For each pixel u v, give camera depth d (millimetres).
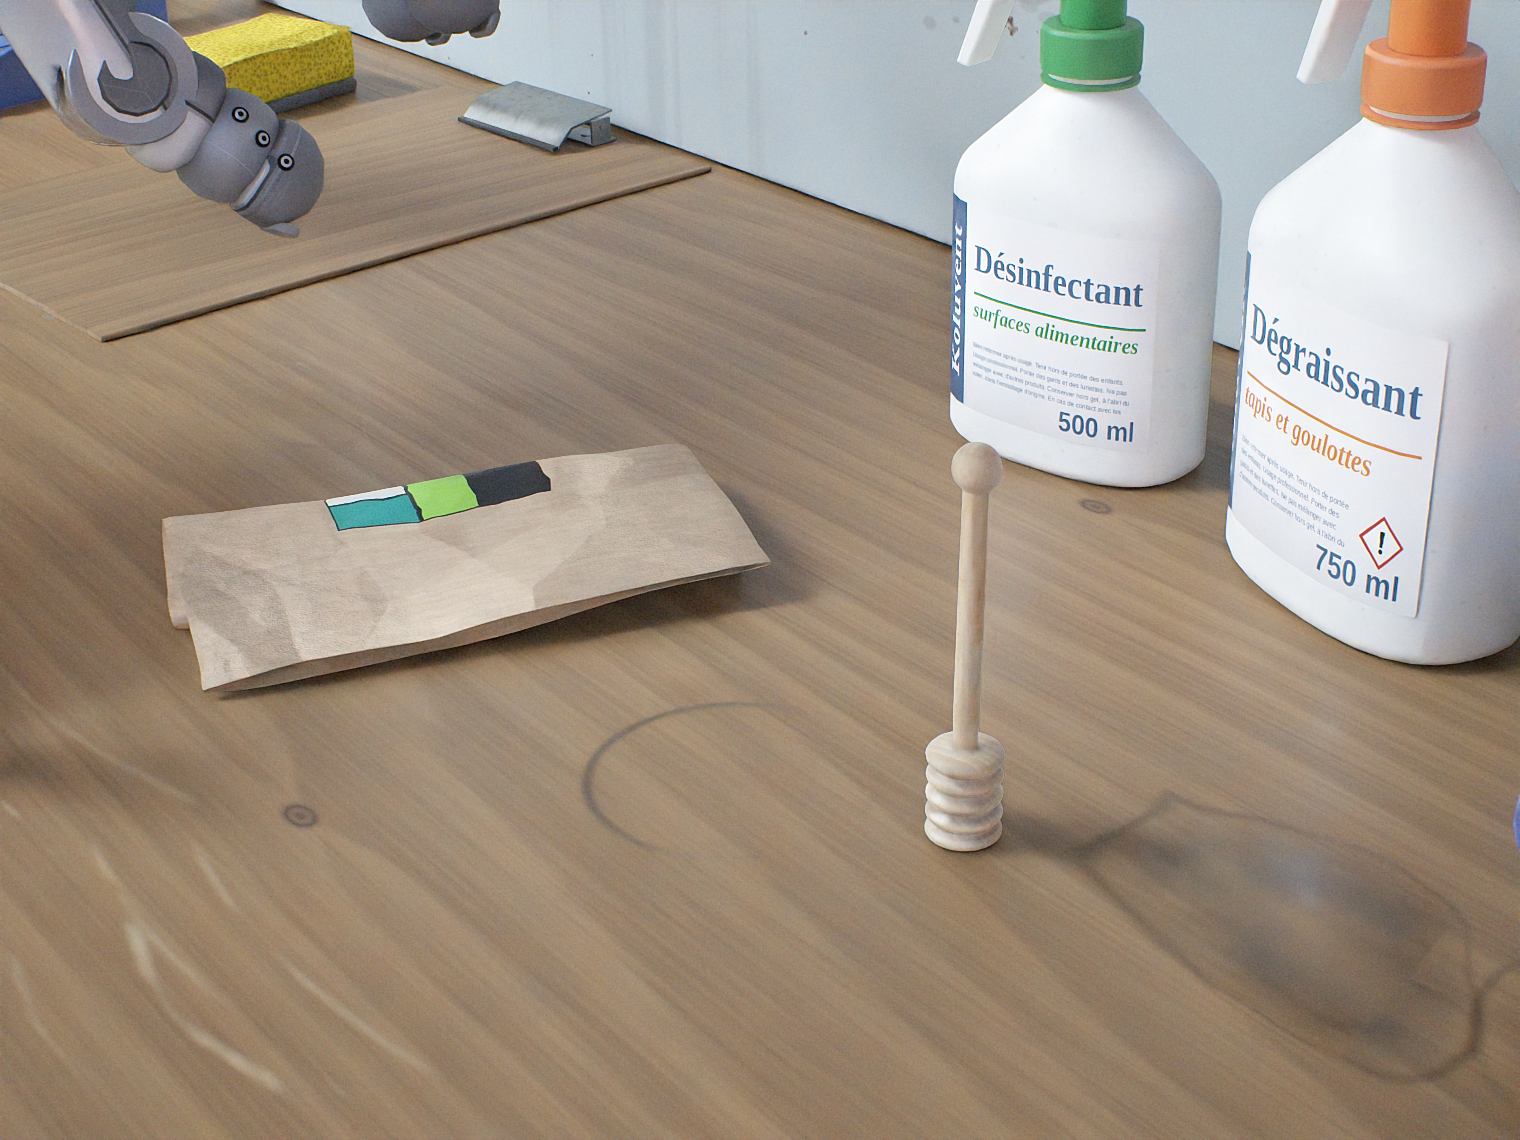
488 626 690
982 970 539
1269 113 838
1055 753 626
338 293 976
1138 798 605
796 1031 520
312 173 474
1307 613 684
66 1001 535
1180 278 743
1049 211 748
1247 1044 512
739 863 582
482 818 603
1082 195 739
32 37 446
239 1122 495
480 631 689
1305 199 654
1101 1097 497
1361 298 630
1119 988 532
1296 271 654
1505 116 756
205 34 1262
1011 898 565
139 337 934
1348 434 647
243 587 695
